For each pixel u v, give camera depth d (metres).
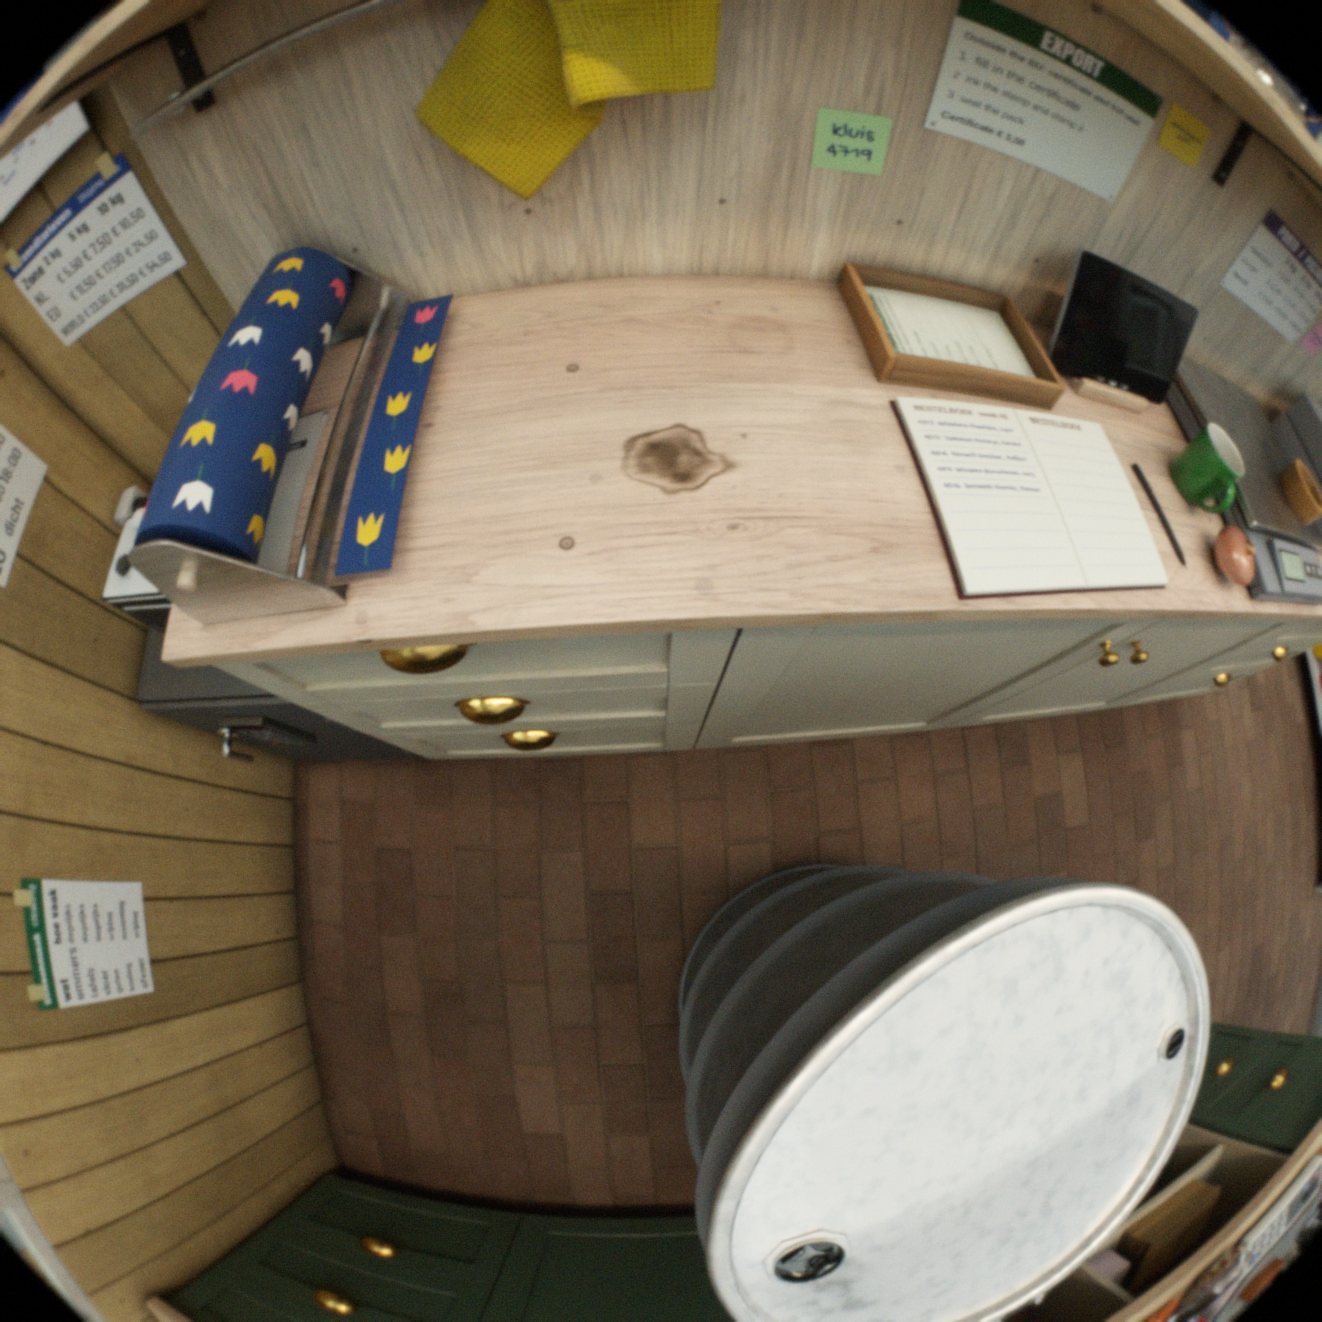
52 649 0.503
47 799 0.466
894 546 0.441
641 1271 0.671
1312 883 1.073
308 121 0.256
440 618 0.422
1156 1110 0.320
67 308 0.305
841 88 0.290
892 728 1.134
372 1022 1.097
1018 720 1.313
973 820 1.245
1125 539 0.438
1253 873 1.133
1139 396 0.491
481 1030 1.107
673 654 0.570
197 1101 0.587
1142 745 1.285
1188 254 0.329
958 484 0.447
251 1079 0.781
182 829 0.808
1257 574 0.416
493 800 1.266
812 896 0.843
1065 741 1.294
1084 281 0.391
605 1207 0.961
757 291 0.533
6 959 0.286
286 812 1.205
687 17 0.196
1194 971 0.352
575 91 0.231
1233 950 1.058
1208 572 0.447
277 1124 0.794
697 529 0.443
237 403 0.328
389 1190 0.927
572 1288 0.603
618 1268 0.681
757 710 0.893
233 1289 0.284
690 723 0.919
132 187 0.217
